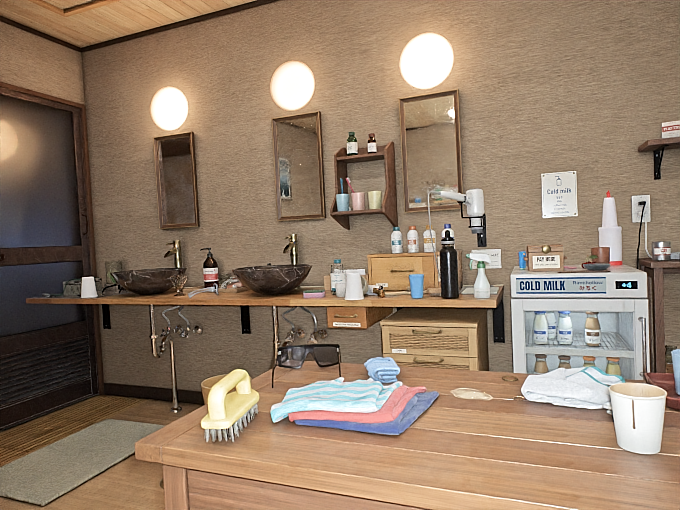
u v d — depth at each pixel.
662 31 2.063
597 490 0.545
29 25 2.955
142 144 3.166
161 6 2.800
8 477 2.186
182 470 0.742
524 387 0.845
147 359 3.243
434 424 0.756
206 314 3.041
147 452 0.733
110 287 3.157
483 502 0.547
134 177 3.206
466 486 0.567
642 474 0.576
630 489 0.544
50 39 3.105
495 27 2.314
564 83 2.214
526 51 2.268
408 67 2.388
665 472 0.578
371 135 2.458
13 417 2.841
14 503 1.971
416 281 2.024
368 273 2.403
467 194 2.117
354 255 2.645
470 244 2.409
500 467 0.609
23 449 2.512
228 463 0.678
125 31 3.099
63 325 3.162
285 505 0.682
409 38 2.471
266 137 2.815
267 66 2.789
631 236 2.144
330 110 2.655
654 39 2.075
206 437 0.726
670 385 0.870
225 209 2.947
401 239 2.369
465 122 2.388
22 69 2.936
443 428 0.739
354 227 2.637
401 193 2.528
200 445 0.720
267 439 0.730
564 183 2.234
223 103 2.914
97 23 2.972
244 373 0.818
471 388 0.922
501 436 0.701
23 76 2.941
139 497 1.971
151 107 3.010
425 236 2.315
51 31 3.049
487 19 2.325
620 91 2.132
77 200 3.300
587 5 2.164
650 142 1.938
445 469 0.610
